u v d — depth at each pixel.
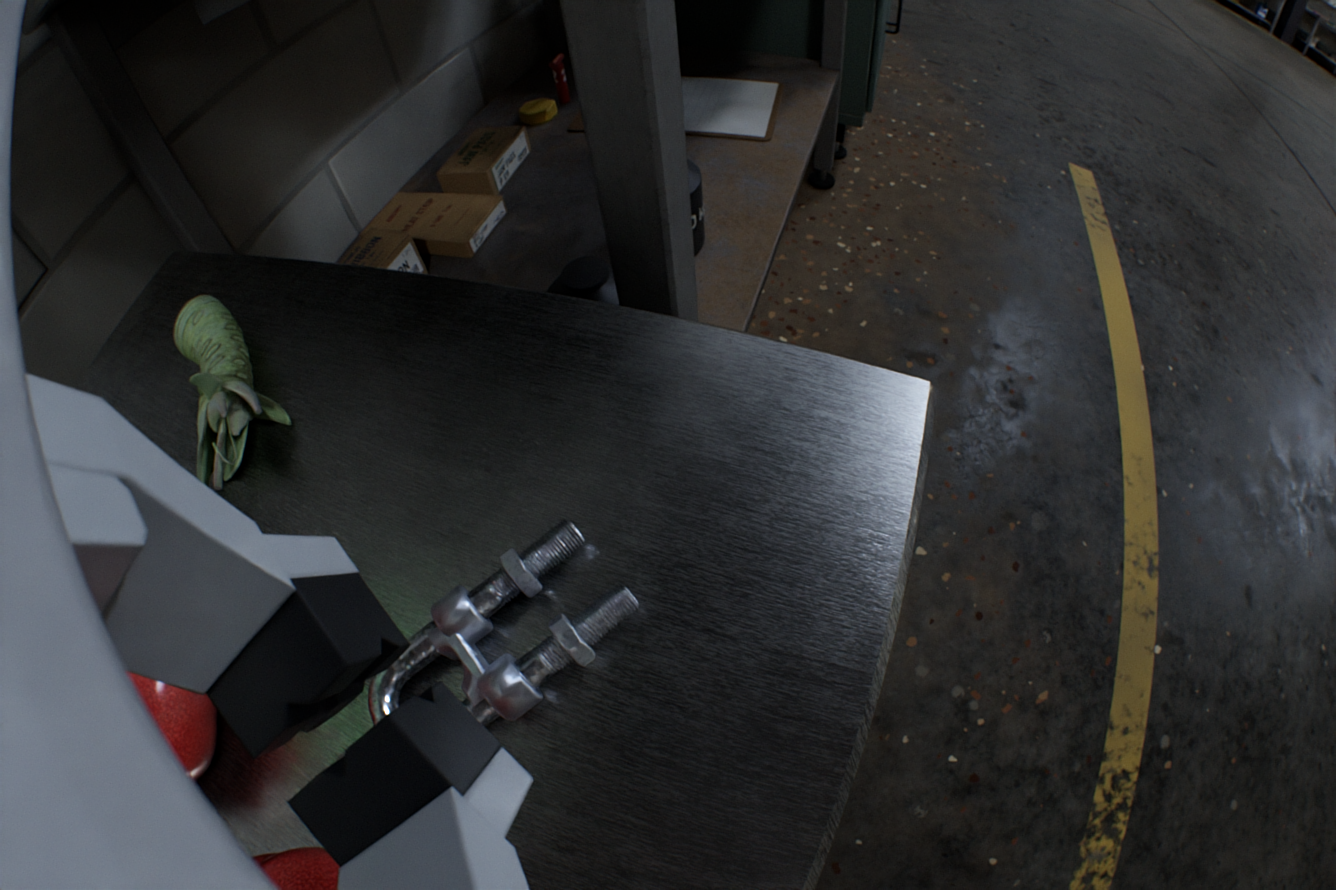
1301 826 0.435
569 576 0.177
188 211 0.466
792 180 0.761
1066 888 0.525
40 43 0.223
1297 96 2.241
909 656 0.731
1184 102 1.646
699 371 0.210
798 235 1.132
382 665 0.056
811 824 0.136
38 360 0.365
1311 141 1.718
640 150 0.267
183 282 0.287
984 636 0.730
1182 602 0.699
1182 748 0.584
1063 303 1.014
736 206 0.736
